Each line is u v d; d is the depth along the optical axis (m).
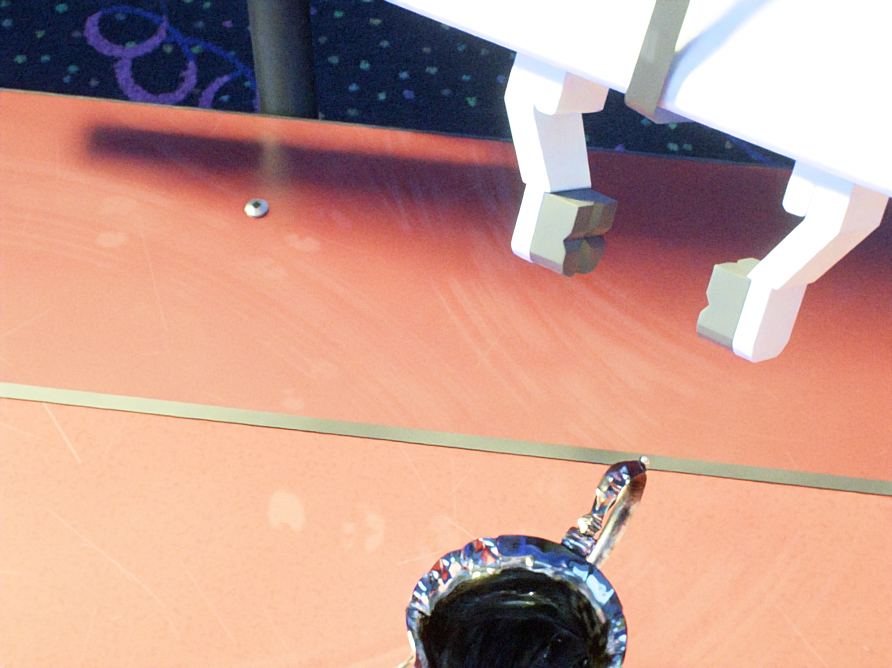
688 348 0.979
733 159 1.651
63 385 0.965
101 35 1.735
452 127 1.672
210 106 1.686
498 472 0.592
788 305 0.445
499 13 0.455
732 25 0.422
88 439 0.598
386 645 0.558
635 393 0.963
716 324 0.443
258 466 0.593
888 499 0.586
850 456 0.942
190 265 1.009
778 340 0.448
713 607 0.565
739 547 0.577
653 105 0.435
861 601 0.566
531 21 0.450
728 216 1.028
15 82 1.702
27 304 0.994
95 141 1.058
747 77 0.422
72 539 0.578
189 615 0.563
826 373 0.970
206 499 0.586
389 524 0.581
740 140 1.664
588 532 0.462
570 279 1.004
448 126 1.673
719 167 1.048
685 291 0.999
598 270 1.007
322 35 1.735
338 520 0.582
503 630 0.514
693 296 0.998
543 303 0.995
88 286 1.001
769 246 1.017
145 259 1.011
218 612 0.564
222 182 1.041
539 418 0.954
